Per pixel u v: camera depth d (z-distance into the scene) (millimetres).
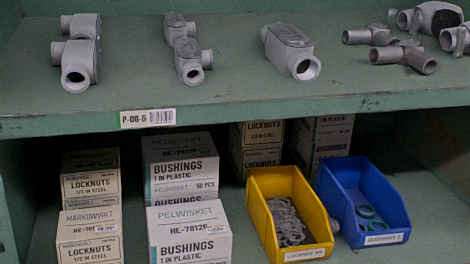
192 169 845
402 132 1208
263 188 961
